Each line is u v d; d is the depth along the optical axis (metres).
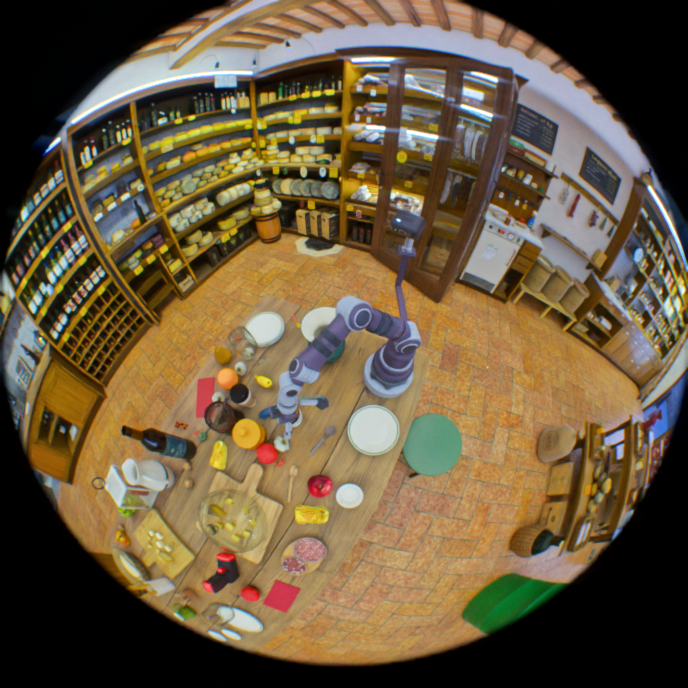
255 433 0.496
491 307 2.016
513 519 0.714
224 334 1.698
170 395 1.291
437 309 1.955
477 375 1.511
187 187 1.403
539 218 1.517
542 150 0.936
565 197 1.084
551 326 1.881
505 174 1.321
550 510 0.580
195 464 0.473
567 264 1.607
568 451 0.738
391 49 0.577
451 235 1.860
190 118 0.959
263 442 0.522
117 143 0.489
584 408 1.155
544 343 1.714
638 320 0.848
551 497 0.713
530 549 0.360
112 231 1.044
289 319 0.862
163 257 1.686
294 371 0.354
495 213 1.543
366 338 0.814
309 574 0.287
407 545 0.753
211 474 0.464
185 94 0.772
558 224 1.394
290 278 2.172
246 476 0.466
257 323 0.817
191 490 0.411
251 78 1.067
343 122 1.376
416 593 0.458
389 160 1.470
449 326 1.827
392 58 0.685
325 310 0.691
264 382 0.627
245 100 1.316
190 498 0.391
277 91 1.493
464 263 1.942
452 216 2.098
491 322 1.878
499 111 0.554
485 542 0.653
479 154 1.238
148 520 0.259
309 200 2.254
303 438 0.575
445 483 1.012
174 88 0.514
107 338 1.165
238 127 1.522
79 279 0.786
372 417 0.620
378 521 0.882
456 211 2.041
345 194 2.089
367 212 2.106
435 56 0.519
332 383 0.695
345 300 0.384
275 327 0.808
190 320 1.785
